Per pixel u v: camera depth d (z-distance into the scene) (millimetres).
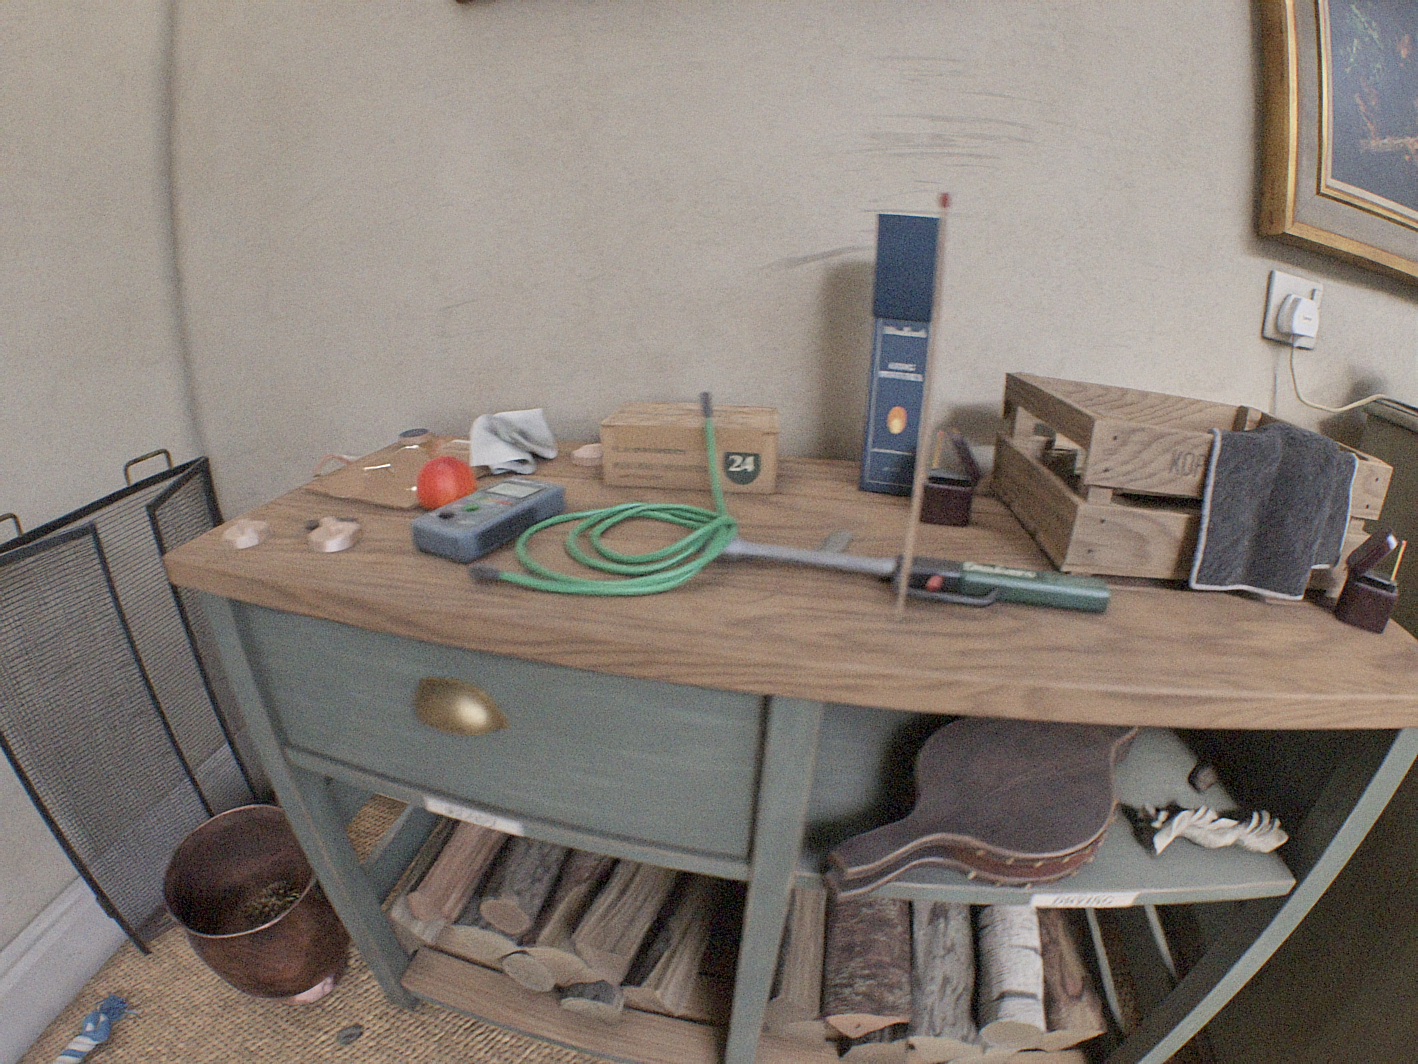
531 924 727
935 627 400
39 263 622
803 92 619
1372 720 291
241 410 958
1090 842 429
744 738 436
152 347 871
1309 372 580
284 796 606
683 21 609
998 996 615
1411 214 436
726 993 787
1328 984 417
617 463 642
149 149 757
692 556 499
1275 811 454
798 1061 682
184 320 917
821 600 435
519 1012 743
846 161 640
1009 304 660
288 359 897
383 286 816
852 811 534
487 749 500
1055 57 534
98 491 802
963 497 549
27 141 537
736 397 776
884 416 615
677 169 683
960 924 745
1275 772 469
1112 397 595
